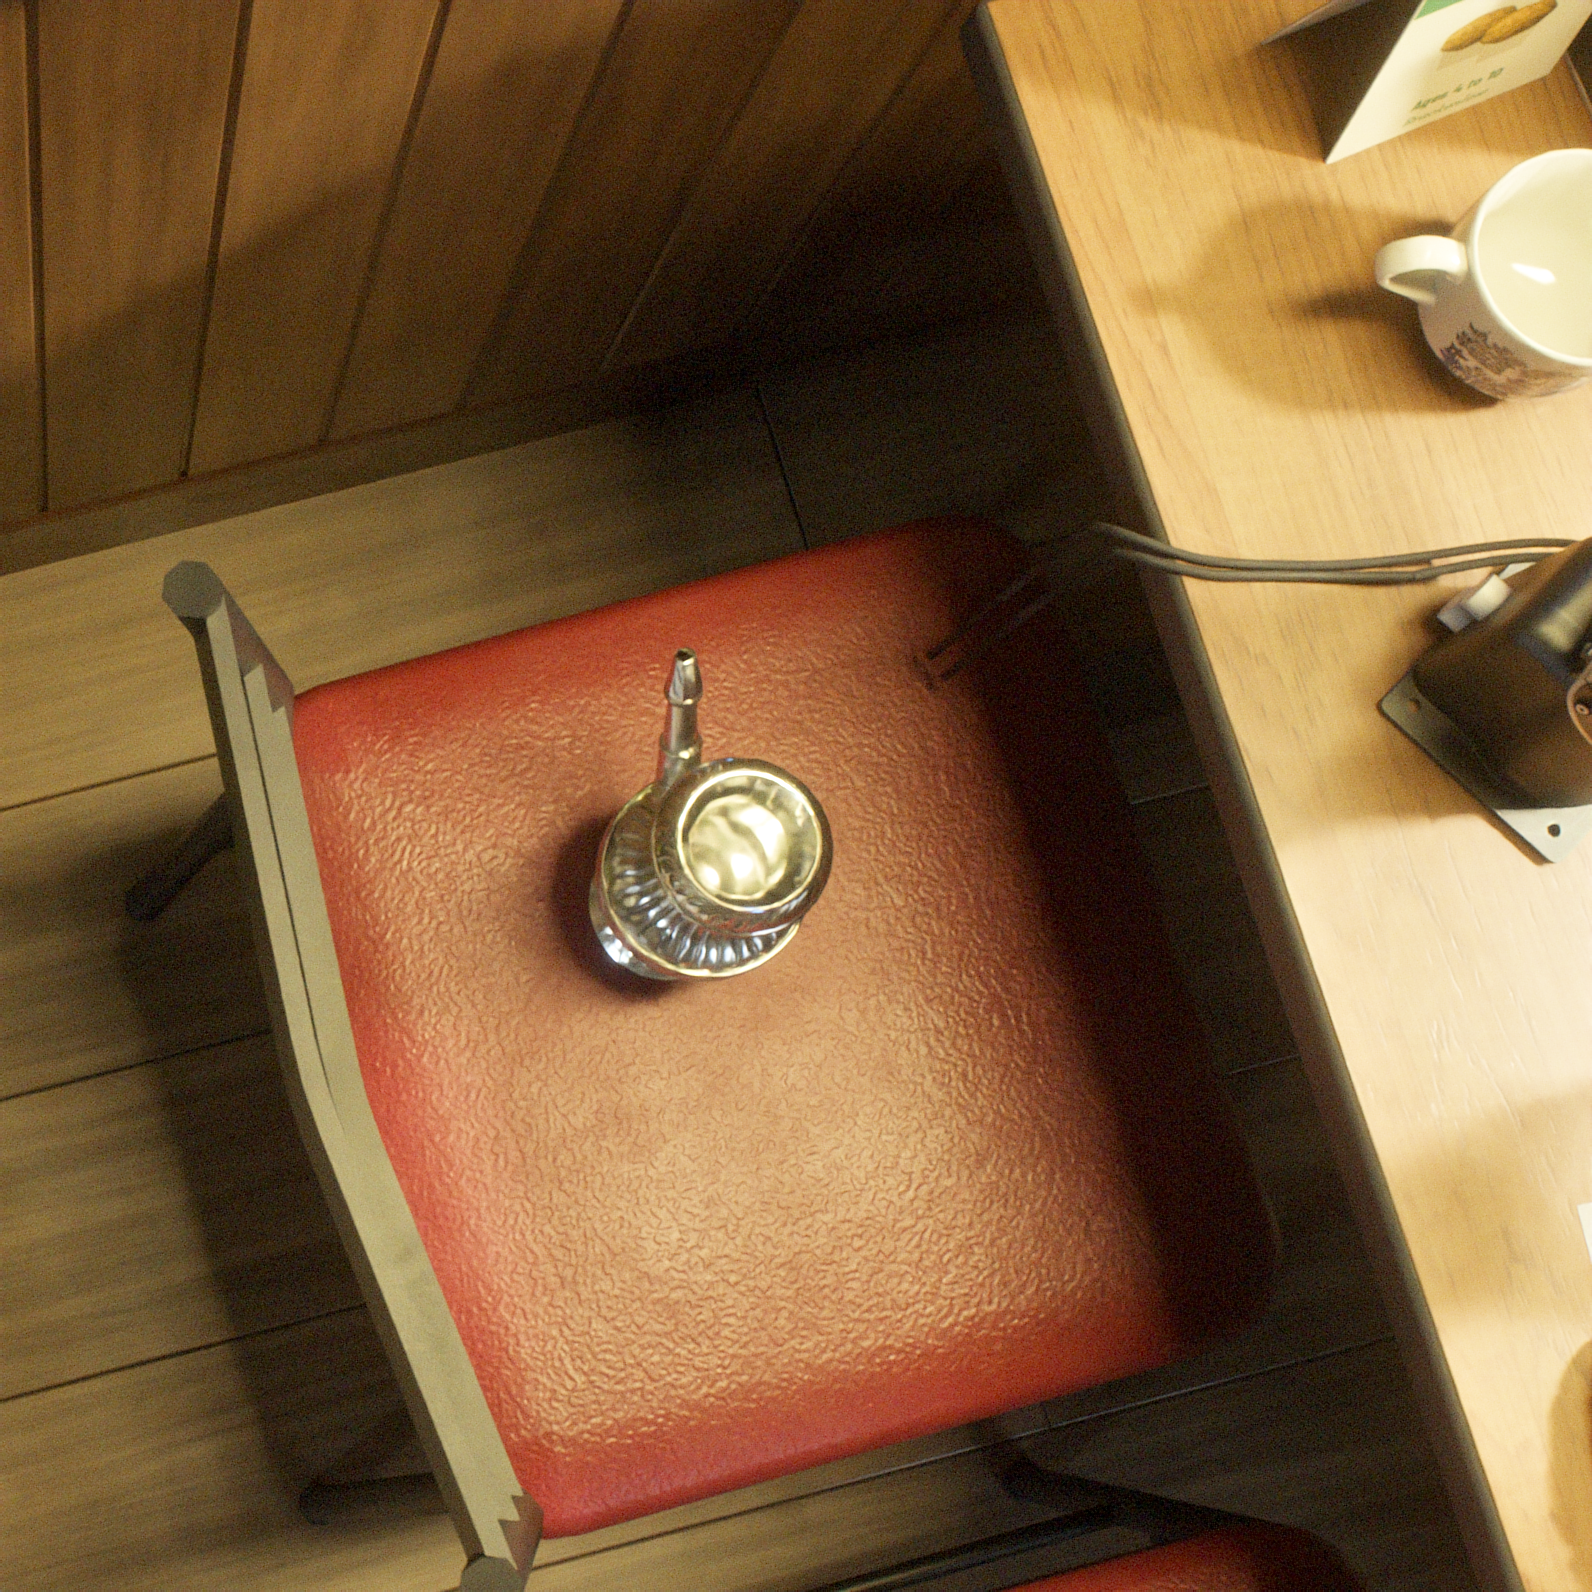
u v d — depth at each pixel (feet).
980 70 3.958
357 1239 3.371
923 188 5.360
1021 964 4.539
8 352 4.949
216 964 6.138
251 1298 6.017
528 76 4.359
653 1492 4.427
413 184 4.672
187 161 4.340
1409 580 3.733
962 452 6.330
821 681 4.619
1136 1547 5.926
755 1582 5.916
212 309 5.004
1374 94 3.728
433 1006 4.531
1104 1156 4.487
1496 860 3.711
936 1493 5.946
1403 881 3.706
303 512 6.310
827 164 5.092
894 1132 4.490
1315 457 3.804
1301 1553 4.406
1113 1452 5.959
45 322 4.853
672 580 6.281
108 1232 6.041
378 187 4.647
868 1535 5.931
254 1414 5.976
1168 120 3.886
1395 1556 5.922
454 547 6.295
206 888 6.167
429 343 5.501
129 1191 6.055
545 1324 4.445
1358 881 3.707
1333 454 3.805
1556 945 3.692
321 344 5.343
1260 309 3.840
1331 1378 5.985
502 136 4.568
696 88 4.582
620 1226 4.468
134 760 6.215
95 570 6.288
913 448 6.332
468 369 5.727
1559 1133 3.650
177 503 6.086
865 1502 5.943
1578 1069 3.664
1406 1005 3.679
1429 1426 3.664
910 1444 5.963
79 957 6.141
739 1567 5.921
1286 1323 6.004
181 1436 5.968
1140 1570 4.424
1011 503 6.310
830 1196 4.474
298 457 5.991
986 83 3.949
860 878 4.559
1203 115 3.887
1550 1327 3.609
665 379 6.124
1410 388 3.820
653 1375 4.432
